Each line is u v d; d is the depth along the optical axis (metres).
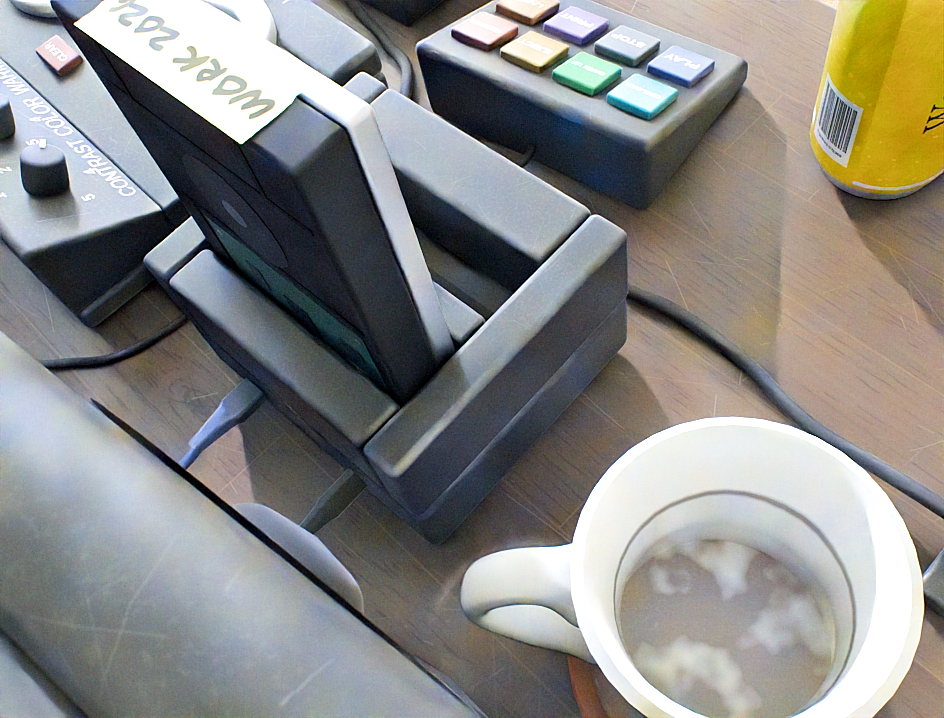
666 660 0.311
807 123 0.428
